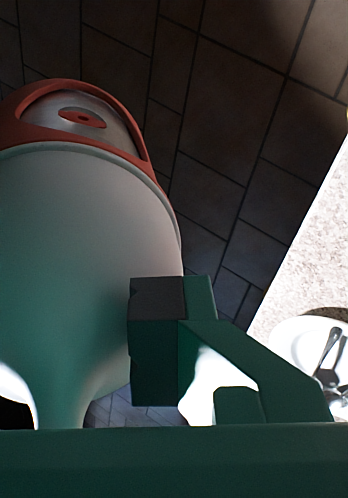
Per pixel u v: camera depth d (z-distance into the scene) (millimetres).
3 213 98
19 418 4508
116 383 111
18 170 106
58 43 1793
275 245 1812
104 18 1612
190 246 2088
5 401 4039
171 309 85
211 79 1531
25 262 95
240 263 1979
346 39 1243
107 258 99
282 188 1637
